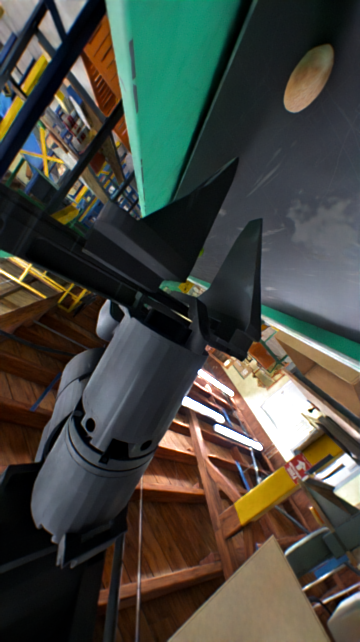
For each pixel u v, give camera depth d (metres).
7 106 2.352
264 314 0.473
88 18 0.668
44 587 0.071
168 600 1.415
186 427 3.119
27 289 4.039
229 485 2.148
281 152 0.136
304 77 0.085
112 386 0.065
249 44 0.103
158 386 0.065
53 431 0.084
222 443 3.903
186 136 0.187
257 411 5.753
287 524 3.544
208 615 0.357
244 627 0.335
